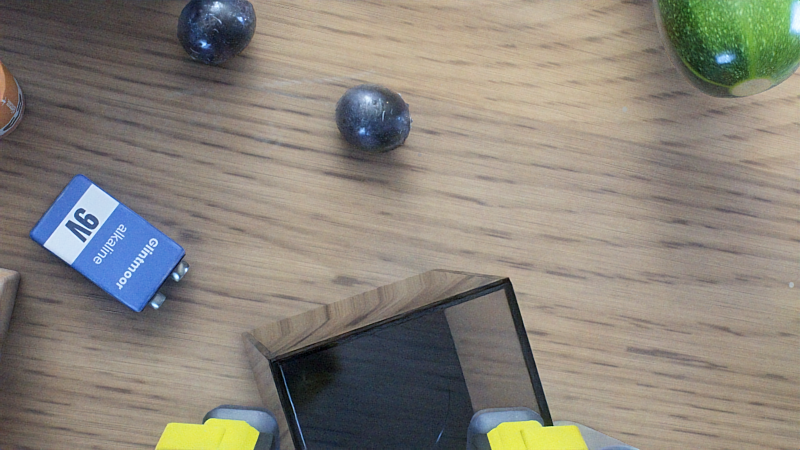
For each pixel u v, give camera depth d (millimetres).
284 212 362
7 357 337
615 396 394
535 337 385
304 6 365
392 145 355
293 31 364
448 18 379
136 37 350
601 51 395
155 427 349
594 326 392
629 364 395
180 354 351
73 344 342
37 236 323
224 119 357
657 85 401
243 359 357
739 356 408
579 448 172
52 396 340
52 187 341
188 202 353
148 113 350
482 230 381
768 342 412
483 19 383
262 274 359
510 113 385
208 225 355
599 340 392
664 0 340
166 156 351
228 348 356
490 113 383
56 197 342
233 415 179
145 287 332
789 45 325
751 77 331
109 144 347
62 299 342
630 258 396
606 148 395
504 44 385
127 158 348
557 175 389
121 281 330
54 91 342
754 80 332
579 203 391
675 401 400
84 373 343
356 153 369
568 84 391
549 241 388
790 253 415
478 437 178
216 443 172
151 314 349
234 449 171
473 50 381
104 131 346
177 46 353
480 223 381
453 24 380
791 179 416
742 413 408
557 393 387
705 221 405
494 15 384
